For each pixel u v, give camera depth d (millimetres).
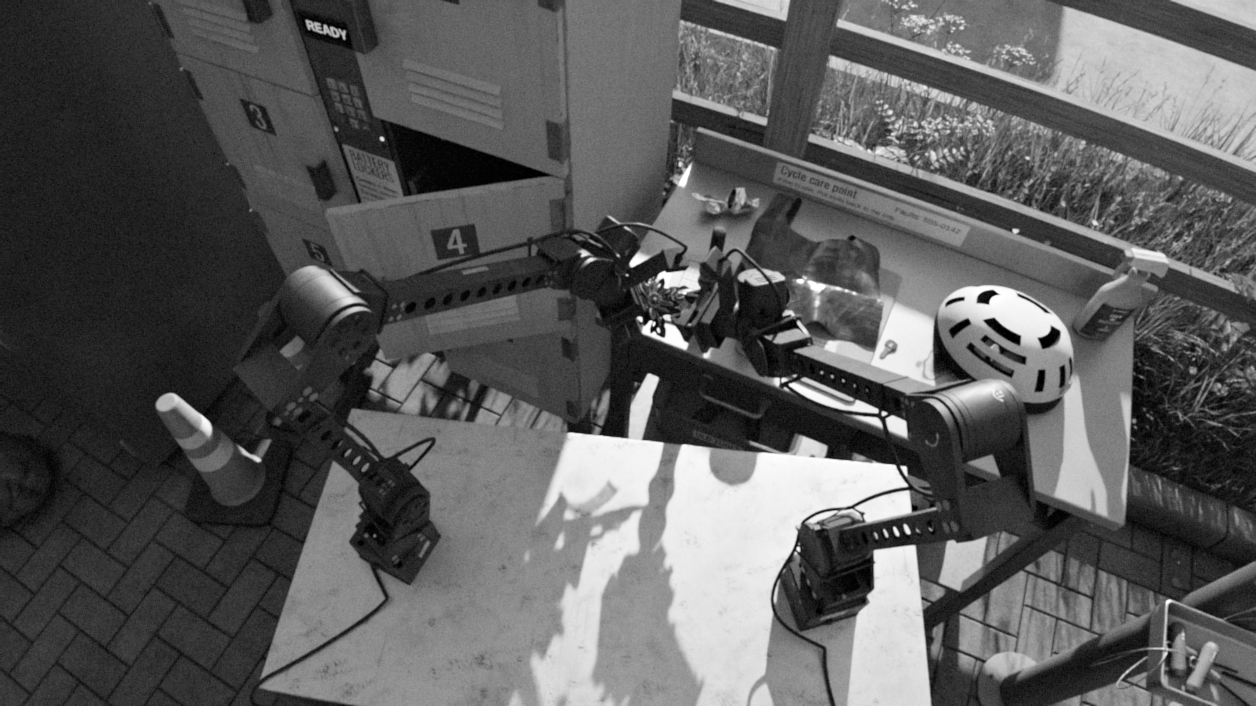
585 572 1097
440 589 1073
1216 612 1091
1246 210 2397
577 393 1742
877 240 1502
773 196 1568
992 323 1262
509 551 1112
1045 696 1585
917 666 1025
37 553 1879
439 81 1120
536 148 1146
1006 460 654
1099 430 1247
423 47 1080
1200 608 1127
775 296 1034
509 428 1238
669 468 1204
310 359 652
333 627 1032
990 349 1234
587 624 1051
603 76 1153
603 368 1873
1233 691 1030
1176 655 1047
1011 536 2021
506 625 1046
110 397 1754
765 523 1152
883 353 1329
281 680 983
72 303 1561
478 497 1162
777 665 1024
